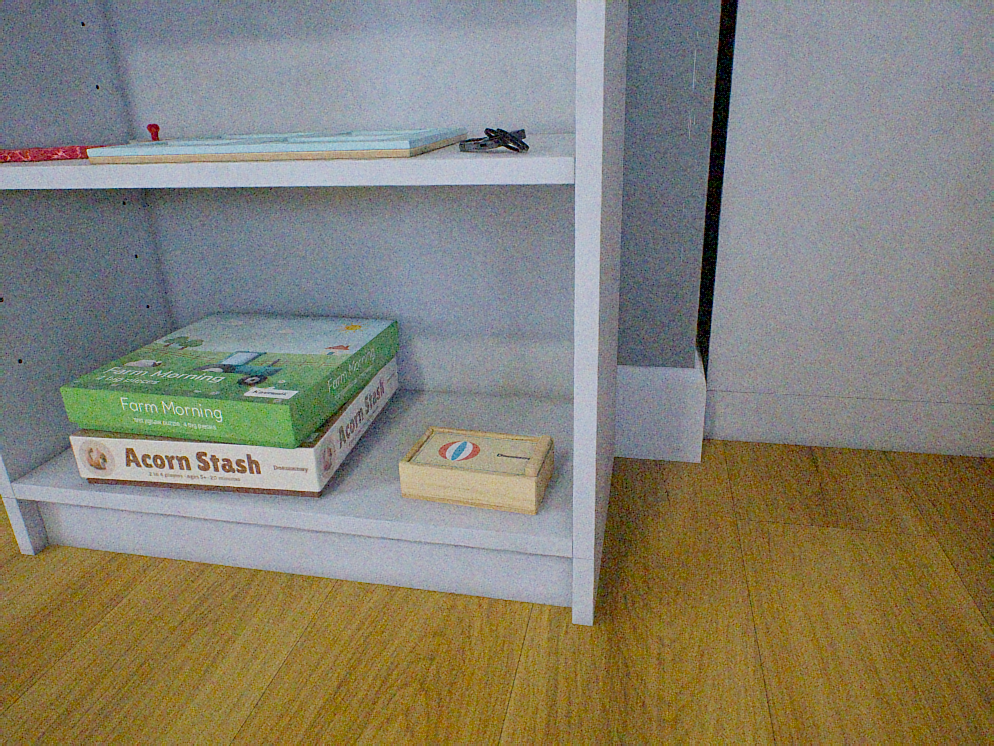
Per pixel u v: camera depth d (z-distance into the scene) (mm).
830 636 582
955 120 723
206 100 798
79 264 766
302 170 513
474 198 772
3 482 696
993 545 686
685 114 729
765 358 857
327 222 821
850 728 498
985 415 825
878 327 815
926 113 726
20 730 523
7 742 513
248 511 640
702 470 840
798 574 656
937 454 855
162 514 692
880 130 741
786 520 738
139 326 860
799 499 774
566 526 591
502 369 841
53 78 721
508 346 829
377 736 506
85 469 675
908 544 692
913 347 815
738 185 791
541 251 777
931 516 735
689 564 676
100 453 665
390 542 642
